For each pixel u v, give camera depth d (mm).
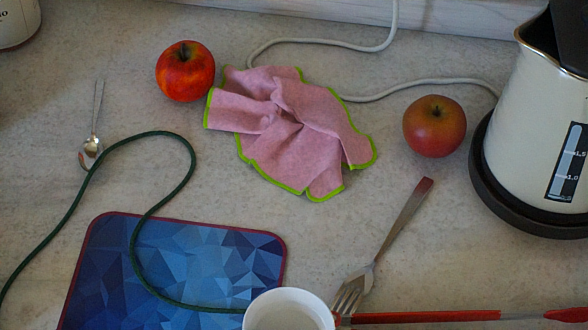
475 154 1137
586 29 970
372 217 1112
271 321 961
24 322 1035
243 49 1254
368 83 1224
